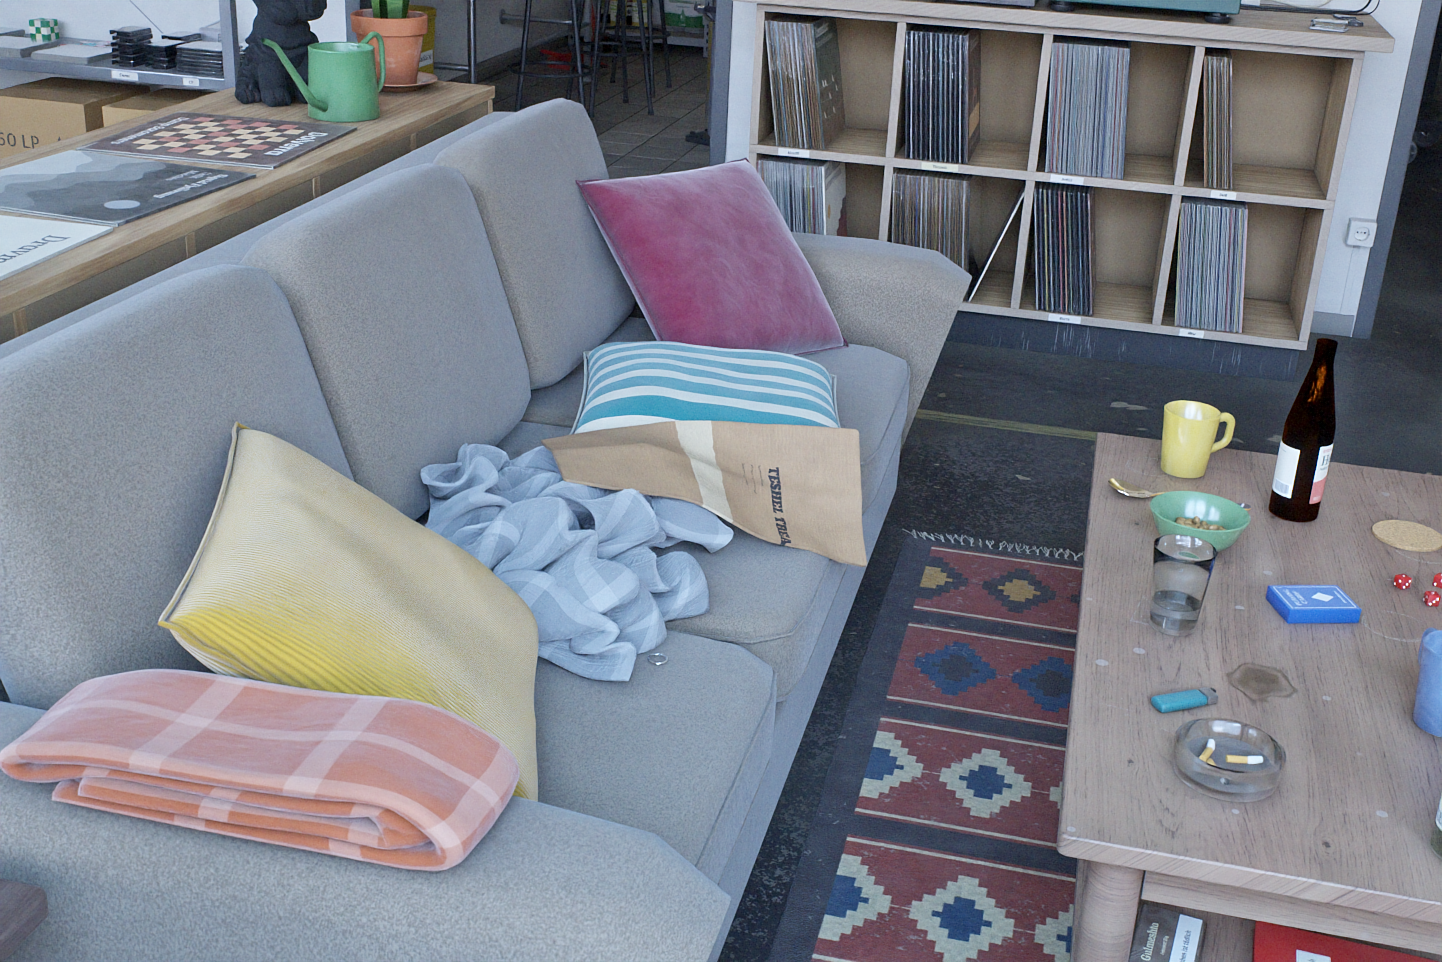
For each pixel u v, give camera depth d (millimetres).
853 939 2057
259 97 2835
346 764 1232
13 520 1412
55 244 1960
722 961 2014
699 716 1724
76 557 1459
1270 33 3783
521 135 2567
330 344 1936
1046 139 4380
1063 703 2617
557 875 1233
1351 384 4157
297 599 1415
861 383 2715
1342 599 2020
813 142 4186
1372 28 3882
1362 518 2303
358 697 1327
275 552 1446
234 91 2929
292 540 1473
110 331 1571
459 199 2306
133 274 2018
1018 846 2255
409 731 1281
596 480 2010
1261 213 4317
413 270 2120
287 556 1448
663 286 2646
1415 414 3972
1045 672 2707
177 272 1970
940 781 2394
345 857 1245
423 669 1464
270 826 1235
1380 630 1989
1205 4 3798
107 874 1272
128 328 1594
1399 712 1810
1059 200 4085
